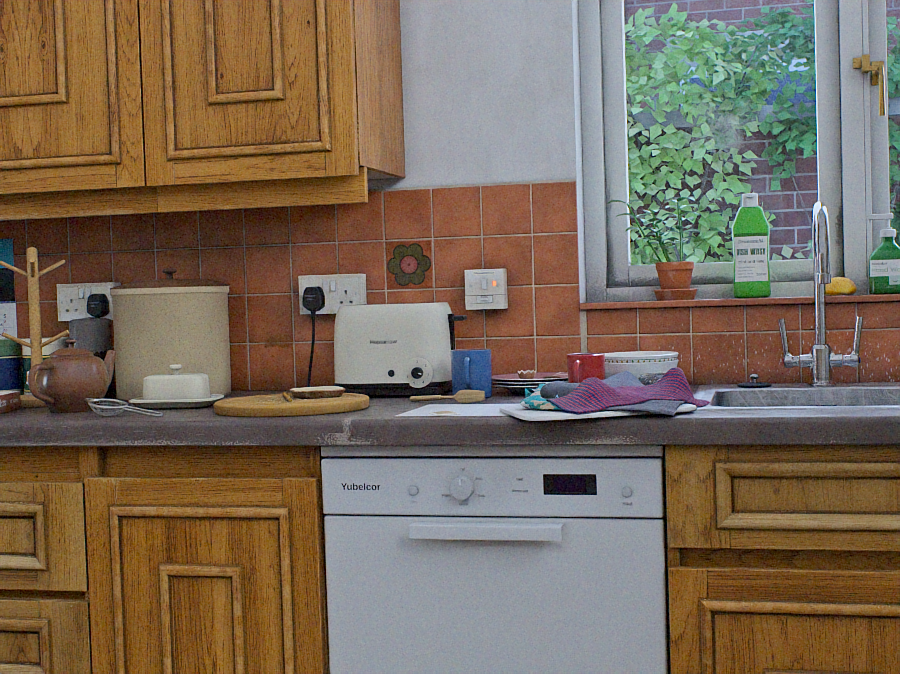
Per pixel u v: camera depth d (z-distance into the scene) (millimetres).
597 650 2129
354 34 2489
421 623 2199
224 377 2754
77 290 2968
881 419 1973
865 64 2643
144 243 2963
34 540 2361
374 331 2586
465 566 2176
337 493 2220
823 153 2735
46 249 3022
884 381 2594
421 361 2564
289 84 2504
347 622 2230
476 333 2788
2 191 2660
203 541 2274
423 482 2183
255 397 2464
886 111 2702
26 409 2594
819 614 2029
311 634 2233
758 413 2065
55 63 2620
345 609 2230
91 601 2330
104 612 2325
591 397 2091
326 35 2480
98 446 2344
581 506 2121
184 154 2553
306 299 2809
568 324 2740
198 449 2313
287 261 2883
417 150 2809
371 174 2717
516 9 2744
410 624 2204
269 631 2252
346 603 2229
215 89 2534
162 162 2573
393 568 2206
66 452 2376
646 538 2102
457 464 2167
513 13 2746
